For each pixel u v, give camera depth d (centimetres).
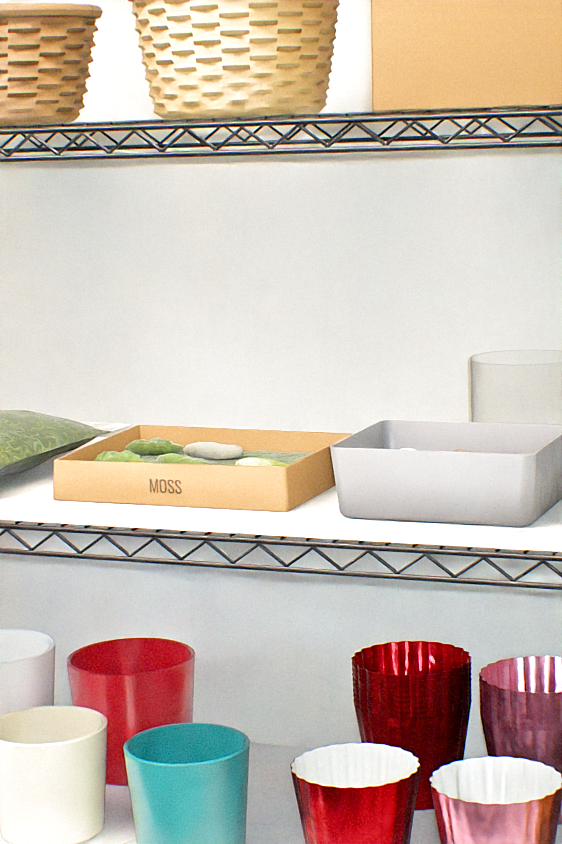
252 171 213.6
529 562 208.8
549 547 161.1
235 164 214.2
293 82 180.2
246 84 178.5
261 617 222.9
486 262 204.8
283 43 178.2
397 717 197.5
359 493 173.8
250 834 195.8
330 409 214.9
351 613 218.3
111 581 230.1
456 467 169.4
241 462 186.0
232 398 219.5
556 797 175.4
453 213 205.3
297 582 220.3
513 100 161.2
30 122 192.0
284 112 181.0
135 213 220.2
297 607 220.8
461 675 198.9
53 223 224.7
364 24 205.5
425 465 170.5
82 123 174.0
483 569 211.0
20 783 192.3
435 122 204.3
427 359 209.3
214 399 220.4
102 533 176.6
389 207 208.0
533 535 165.8
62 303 226.0
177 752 195.8
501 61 161.0
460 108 163.0
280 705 223.9
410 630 215.8
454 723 199.3
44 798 192.2
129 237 221.1
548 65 159.7
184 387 221.6
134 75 217.2
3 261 228.2
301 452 196.5
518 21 159.9
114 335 224.1
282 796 206.3
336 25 206.8
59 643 234.5
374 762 189.7
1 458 192.4
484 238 204.4
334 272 211.8
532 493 168.0
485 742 214.5
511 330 205.0
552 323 203.1
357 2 205.4
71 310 225.7
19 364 229.8
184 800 184.3
